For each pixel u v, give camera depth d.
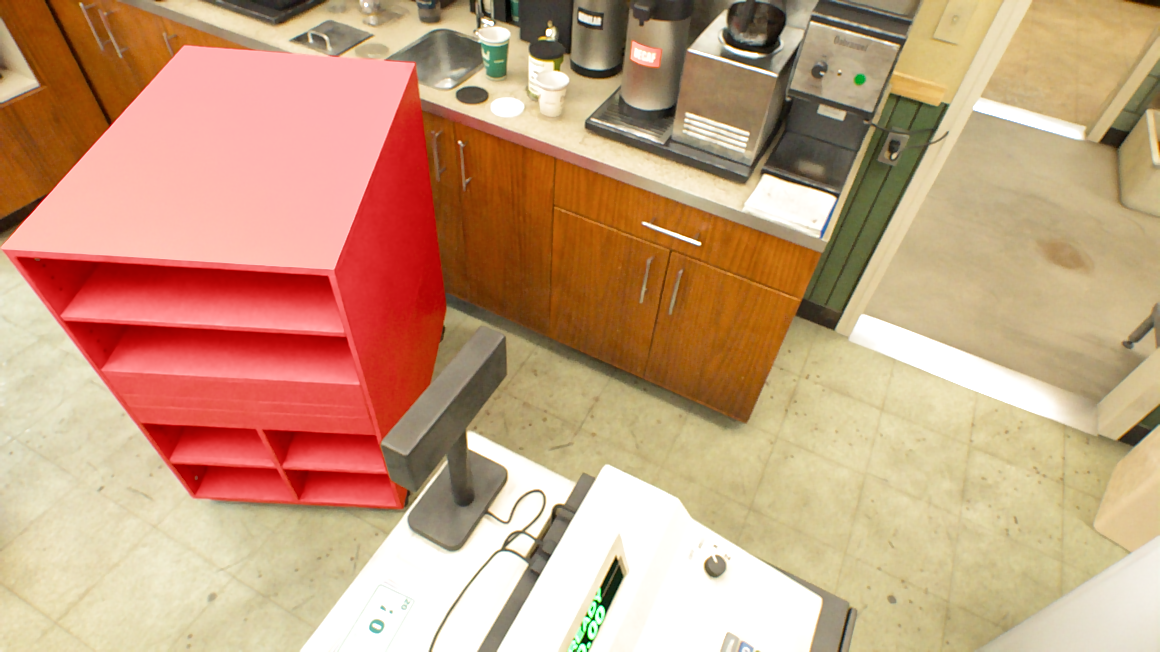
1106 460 2.344
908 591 1.982
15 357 2.316
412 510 1.041
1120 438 2.399
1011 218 3.259
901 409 2.432
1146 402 2.257
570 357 2.487
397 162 1.657
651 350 2.195
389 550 1.019
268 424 1.638
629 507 0.876
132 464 2.081
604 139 1.846
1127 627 1.366
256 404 1.577
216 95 1.612
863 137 1.791
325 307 1.423
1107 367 2.642
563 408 2.333
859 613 1.928
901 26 1.439
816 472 2.231
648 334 2.151
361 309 1.432
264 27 2.141
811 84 1.557
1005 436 2.383
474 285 2.411
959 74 1.889
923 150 2.071
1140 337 2.669
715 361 2.089
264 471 1.981
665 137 1.795
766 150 1.866
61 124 2.683
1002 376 2.565
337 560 1.926
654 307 2.057
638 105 1.824
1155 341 2.491
